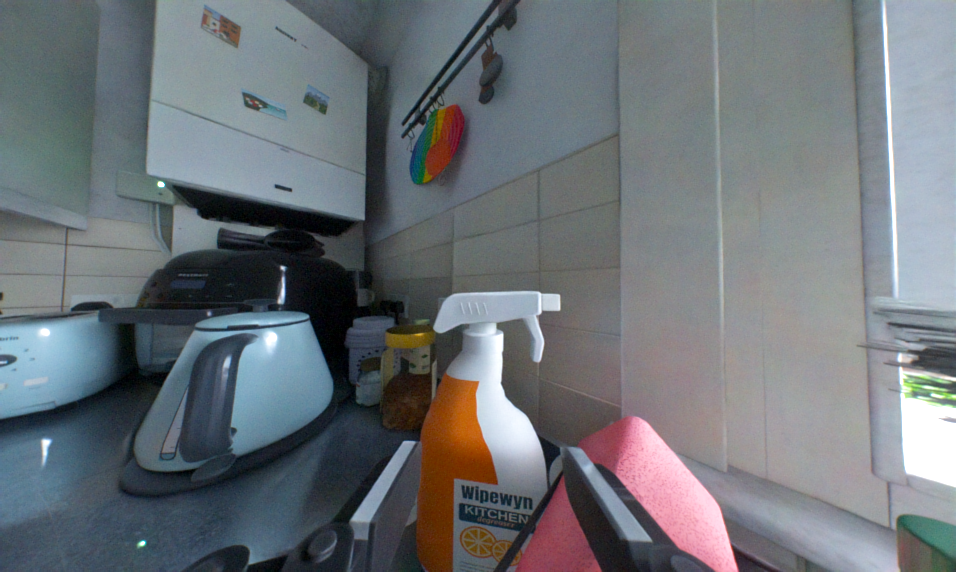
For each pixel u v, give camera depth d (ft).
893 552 0.377
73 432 0.931
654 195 0.647
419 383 1.070
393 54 2.436
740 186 0.560
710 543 0.288
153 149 1.315
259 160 1.644
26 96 1.260
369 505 0.174
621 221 0.709
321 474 0.730
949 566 0.184
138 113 1.871
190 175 1.412
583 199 0.837
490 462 0.437
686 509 0.310
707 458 0.555
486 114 1.287
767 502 0.464
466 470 0.444
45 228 1.580
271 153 1.693
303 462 0.779
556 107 0.956
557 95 0.954
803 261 0.490
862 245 0.440
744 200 0.555
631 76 0.699
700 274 0.572
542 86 1.011
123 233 1.799
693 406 0.576
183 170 1.393
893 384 0.411
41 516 0.592
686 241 0.594
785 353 0.504
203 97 1.455
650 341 0.645
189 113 1.424
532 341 0.515
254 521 0.583
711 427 0.551
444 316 0.519
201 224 1.835
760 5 0.544
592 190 0.814
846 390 0.449
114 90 1.793
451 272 1.467
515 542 0.340
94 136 1.729
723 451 0.536
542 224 0.964
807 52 0.493
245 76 1.597
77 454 0.810
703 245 0.570
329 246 2.498
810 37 0.491
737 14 0.571
